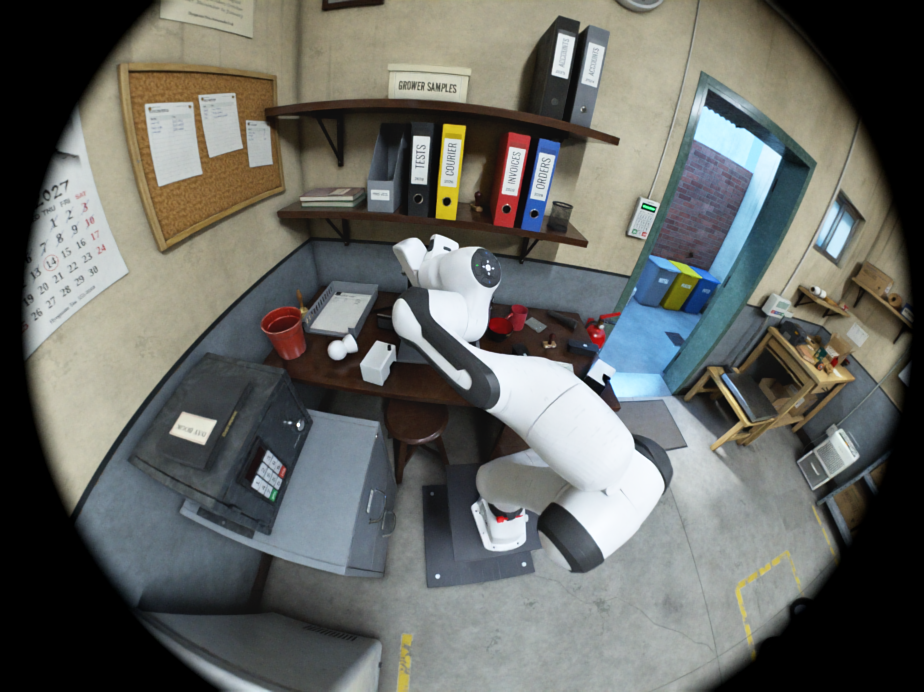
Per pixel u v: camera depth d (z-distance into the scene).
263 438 0.509
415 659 0.611
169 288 0.468
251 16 0.404
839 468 0.868
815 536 0.752
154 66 0.226
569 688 0.504
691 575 0.851
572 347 1.152
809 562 0.626
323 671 0.290
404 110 0.747
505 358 0.341
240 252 0.735
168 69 0.262
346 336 0.976
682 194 2.601
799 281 1.211
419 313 0.401
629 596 0.827
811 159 0.716
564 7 0.600
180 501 0.445
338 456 0.705
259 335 0.892
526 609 0.820
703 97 0.718
